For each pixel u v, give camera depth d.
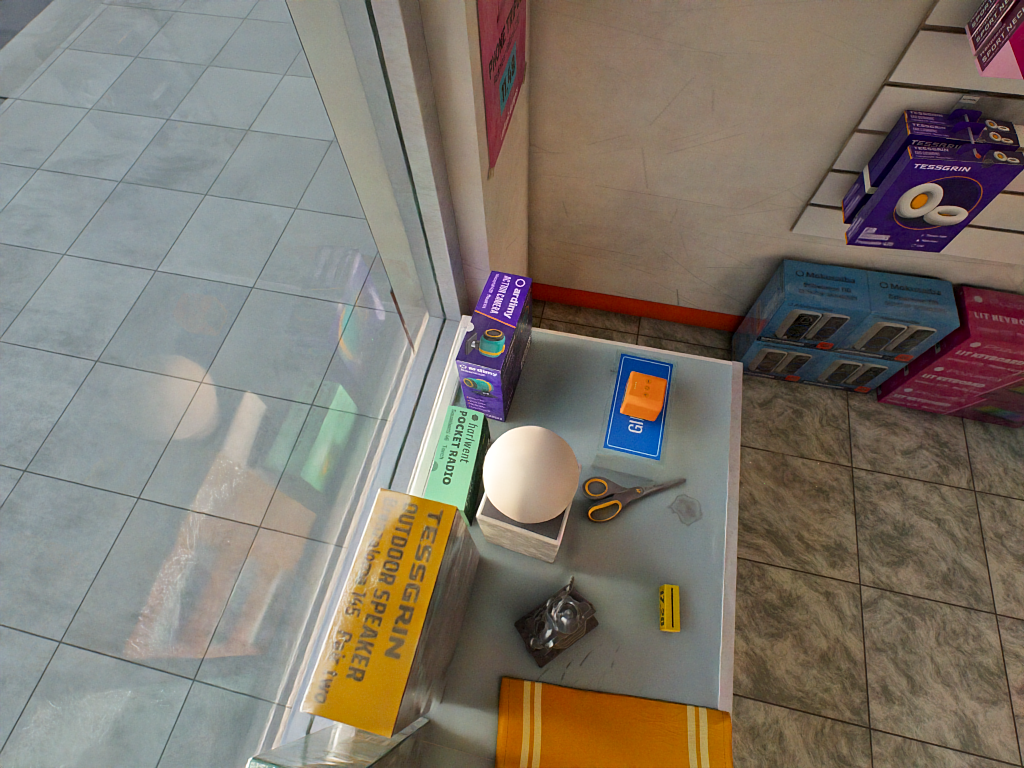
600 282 1.706
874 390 1.662
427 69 0.730
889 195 1.025
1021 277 1.322
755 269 1.501
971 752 1.236
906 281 1.365
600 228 1.495
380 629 0.566
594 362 1.113
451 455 0.893
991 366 1.375
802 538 1.466
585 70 1.106
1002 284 1.354
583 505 0.977
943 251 1.284
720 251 1.471
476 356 0.876
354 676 0.547
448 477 0.876
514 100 1.022
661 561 0.928
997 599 1.381
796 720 1.275
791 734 1.263
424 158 0.807
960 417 1.609
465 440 0.905
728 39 0.993
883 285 1.362
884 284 1.363
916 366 1.486
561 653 0.868
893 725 1.265
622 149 1.253
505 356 0.875
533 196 1.446
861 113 1.058
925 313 1.319
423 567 0.593
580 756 0.801
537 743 0.810
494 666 0.863
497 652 0.872
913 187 1.001
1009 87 0.944
